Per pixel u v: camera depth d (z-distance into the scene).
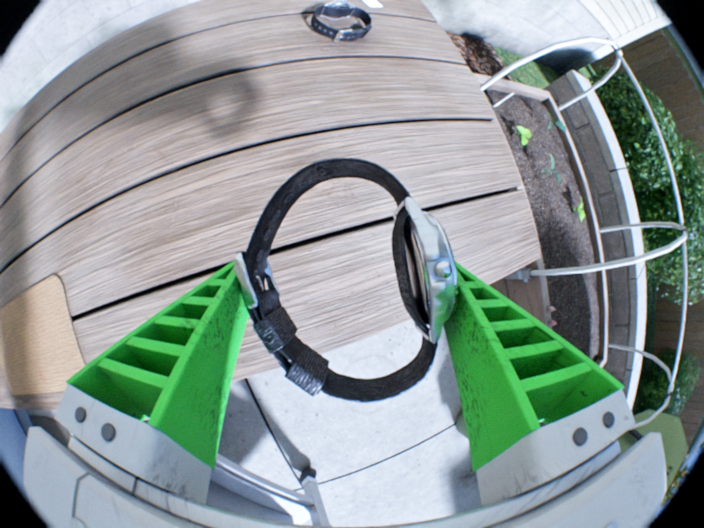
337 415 0.788
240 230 0.236
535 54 0.414
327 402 0.784
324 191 0.257
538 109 0.783
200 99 0.229
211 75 0.233
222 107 0.236
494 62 1.108
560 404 0.055
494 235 0.307
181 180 0.223
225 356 0.073
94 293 0.191
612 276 0.803
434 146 0.293
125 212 0.206
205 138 0.230
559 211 0.743
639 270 0.674
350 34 0.258
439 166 0.292
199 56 0.228
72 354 0.171
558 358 0.056
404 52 0.296
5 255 0.133
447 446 0.883
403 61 0.294
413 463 0.843
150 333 0.061
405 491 0.829
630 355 0.695
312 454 0.757
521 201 0.326
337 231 0.272
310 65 0.262
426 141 0.291
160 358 0.055
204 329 0.062
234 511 0.410
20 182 0.145
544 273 0.614
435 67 0.307
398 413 0.839
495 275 0.304
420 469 0.850
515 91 0.728
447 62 0.323
